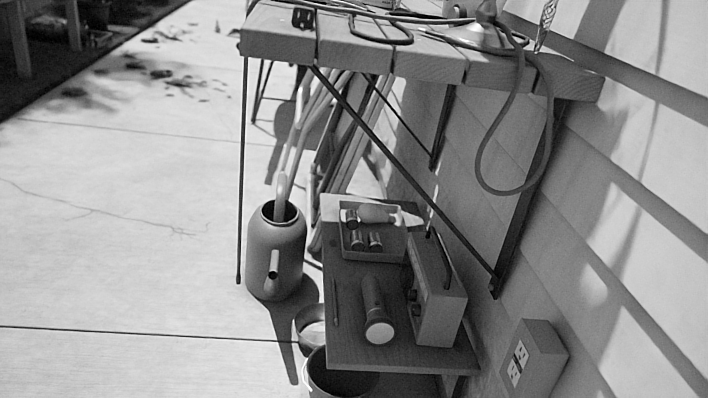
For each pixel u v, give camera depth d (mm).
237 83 3317
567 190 750
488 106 1083
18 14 2551
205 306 1409
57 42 3408
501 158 1004
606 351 628
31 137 2172
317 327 1398
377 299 1032
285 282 1445
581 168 727
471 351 1005
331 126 1930
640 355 575
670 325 529
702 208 504
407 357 964
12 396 1077
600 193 676
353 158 1529
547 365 706
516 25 995
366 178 2314
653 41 598
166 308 1379
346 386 1195
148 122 2512
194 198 1923
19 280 1390
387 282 1166
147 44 3860
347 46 617
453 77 646
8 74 2722
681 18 562
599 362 637
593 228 677
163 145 2301
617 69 671
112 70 3164
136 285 1443
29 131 2221
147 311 1359
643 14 624
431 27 846
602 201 669
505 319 922
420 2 1173
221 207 1894
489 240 1015
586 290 685
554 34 846
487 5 720
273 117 2846
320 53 619
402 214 1406
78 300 1356
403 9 999
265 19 665
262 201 1981
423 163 1567
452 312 958
